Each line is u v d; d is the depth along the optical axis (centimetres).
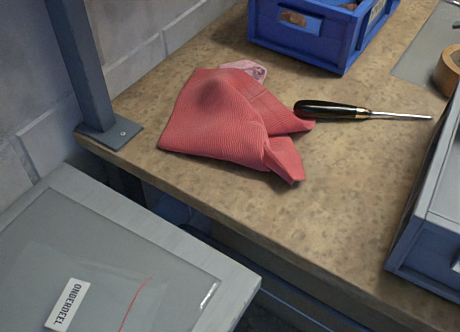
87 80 56.9
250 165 58.1
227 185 58.0
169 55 78.8
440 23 86.7
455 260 41.8
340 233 53.0
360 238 52.5
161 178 58.9
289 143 61.0
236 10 89.8
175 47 81.2
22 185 62.4
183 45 81.0
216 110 63.5
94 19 61.2
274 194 57.0
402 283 48.5
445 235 40.2
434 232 42.3
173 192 59.3
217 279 53.1
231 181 58.5
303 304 104.2
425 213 40.7
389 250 50.1
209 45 81.0
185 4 78.3
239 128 59.1
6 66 52.0
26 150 60.5
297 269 94.9
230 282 52.8
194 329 49.0
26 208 60.3
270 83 73.2
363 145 63.2
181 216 116.5
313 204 55.9
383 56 78.5
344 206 55.7
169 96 70.8
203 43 81.4
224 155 58.5
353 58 75.0
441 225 39.8
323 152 62.2
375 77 74.3
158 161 61.0
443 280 46.2
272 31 77.3
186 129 63.0
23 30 52.0
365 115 65.7
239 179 58.7
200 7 83.0
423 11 90.0
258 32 79.3
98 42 64.0
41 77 57.4
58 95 61.3
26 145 59.9
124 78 72.1
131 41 69.9
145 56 74.5
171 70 75.7
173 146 61.1
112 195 61.9
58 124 63.6
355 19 65.5
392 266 47.8
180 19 79.0
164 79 73.9
